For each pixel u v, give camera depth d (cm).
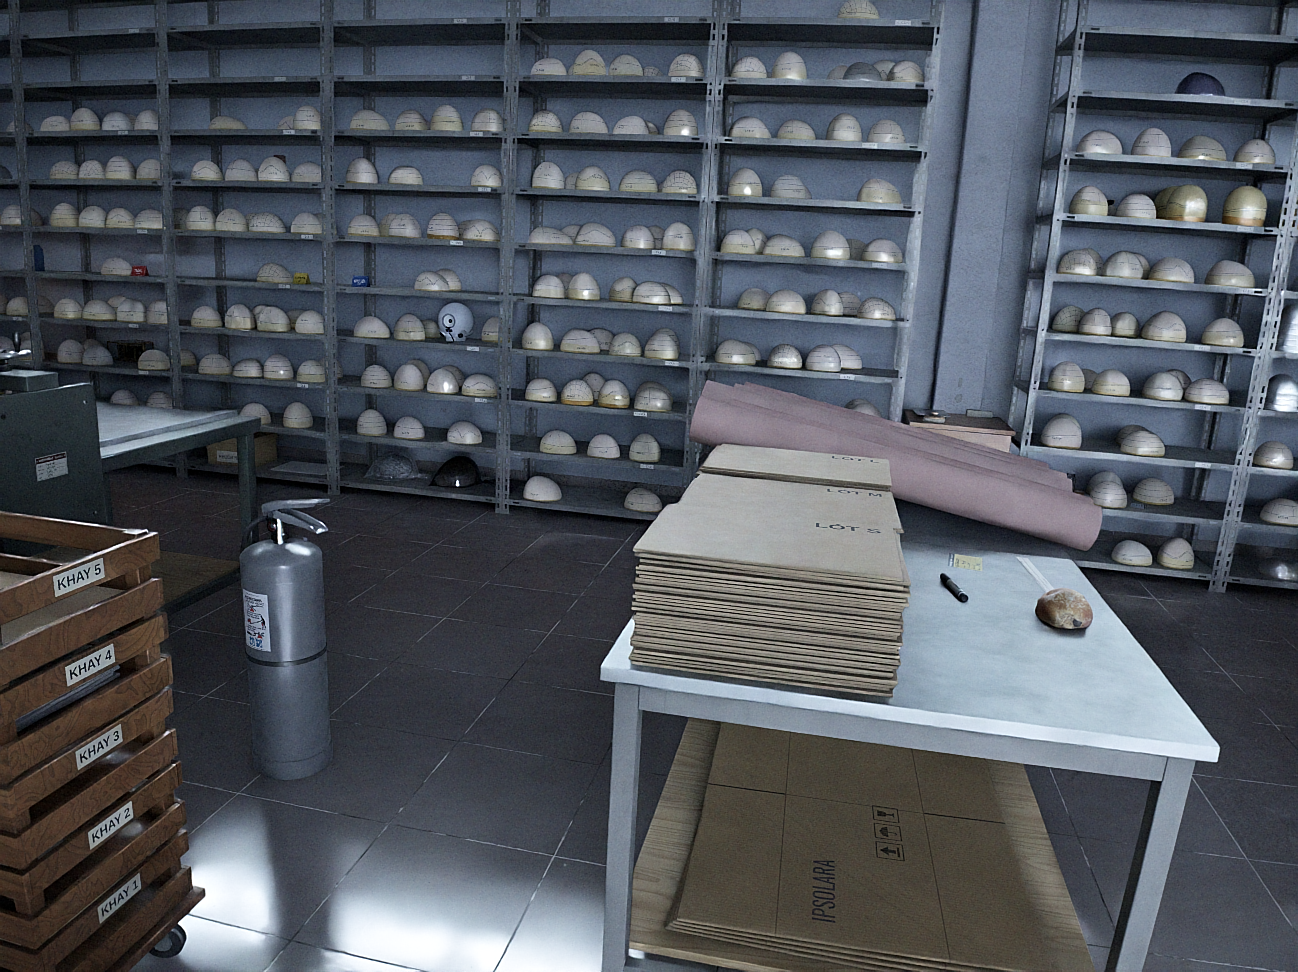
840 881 170.1
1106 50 423.6
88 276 518.0
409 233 475.3
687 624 137.3
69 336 594.4
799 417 240.7
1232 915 197.8
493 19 438.6
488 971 173.4
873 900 165.0
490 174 460.4
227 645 310.7
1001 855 180.0
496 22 438.7
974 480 217.4
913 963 151.2
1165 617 389.6
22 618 140.0
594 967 176.2
